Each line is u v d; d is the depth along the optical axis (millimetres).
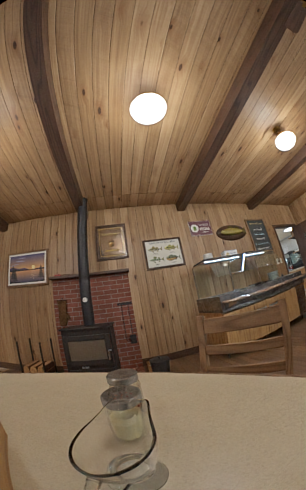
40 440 105
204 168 2158
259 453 69
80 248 2271
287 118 1393
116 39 618
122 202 2913
